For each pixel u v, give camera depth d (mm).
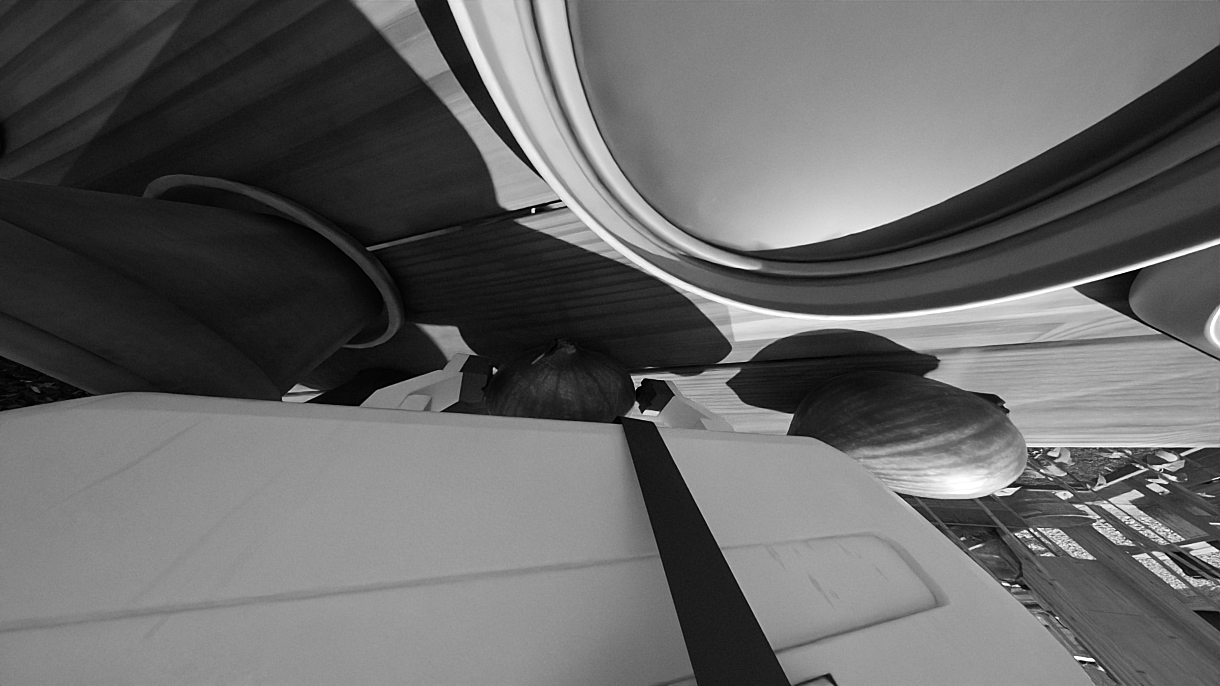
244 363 71
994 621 53
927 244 84
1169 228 61
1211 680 1111
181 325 60
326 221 99
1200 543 1343
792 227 87
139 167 102
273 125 87
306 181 98
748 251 95
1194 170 61
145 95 85
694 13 59
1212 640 1157
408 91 77
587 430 72
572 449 64
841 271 87
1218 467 1177
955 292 76
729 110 69
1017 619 55
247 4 69
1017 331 108
